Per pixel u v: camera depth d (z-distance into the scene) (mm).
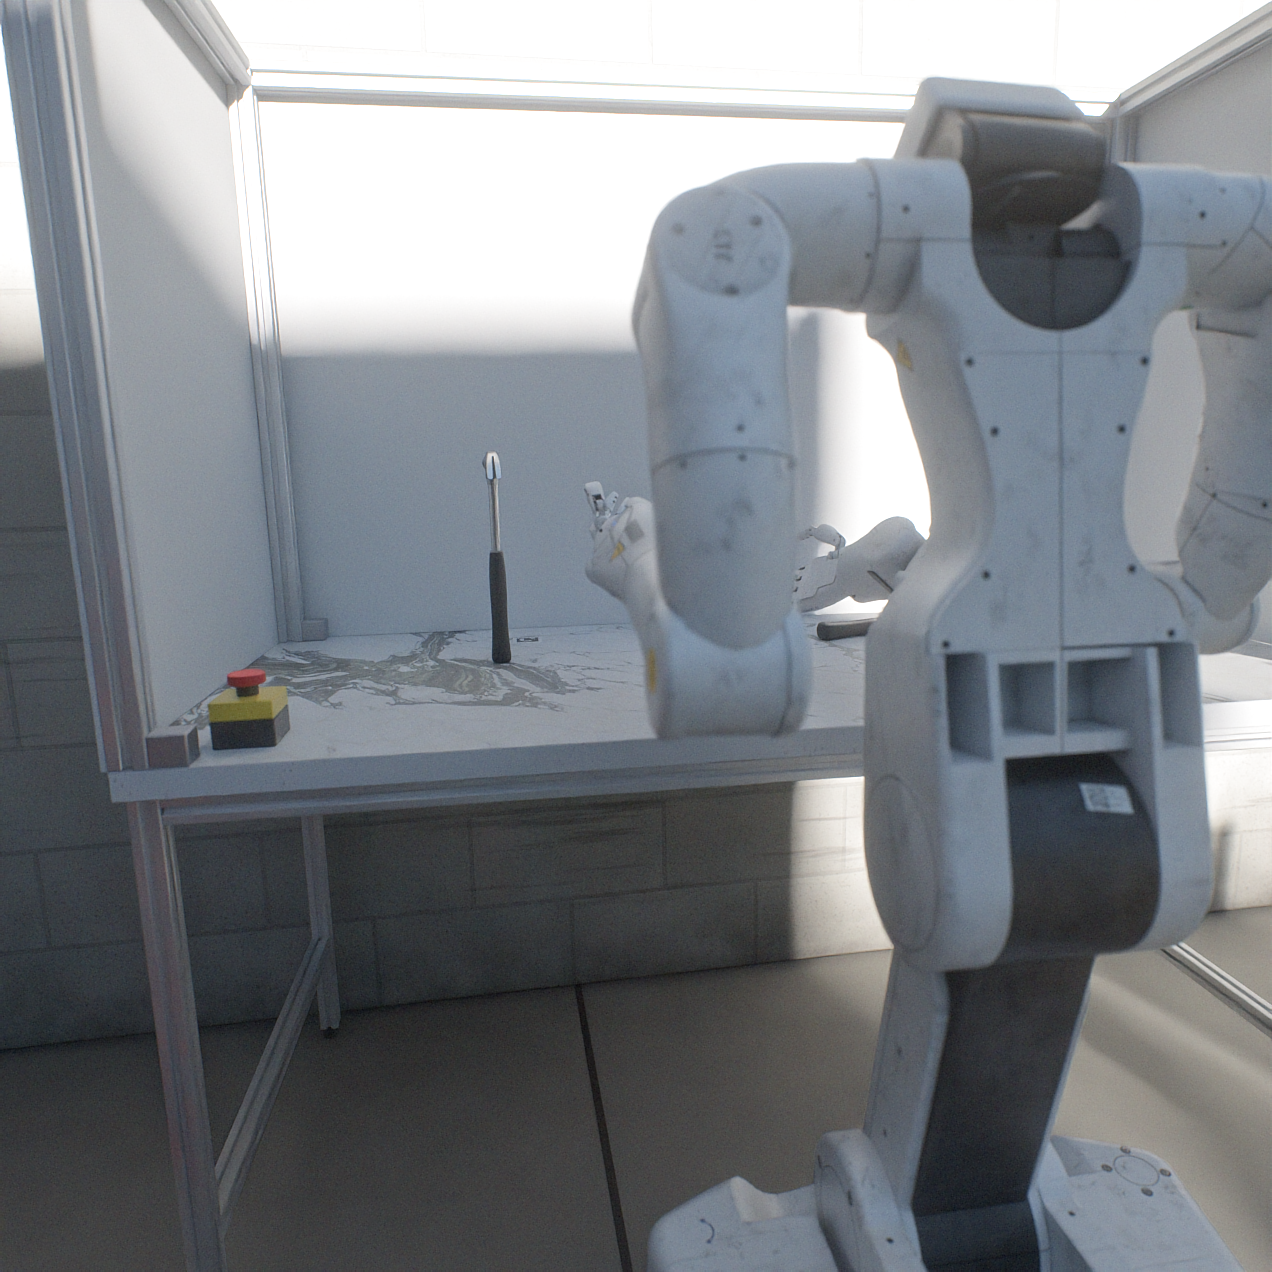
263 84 1467
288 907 1799
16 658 1634
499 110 1560
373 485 1639
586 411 1670
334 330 1584
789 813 1948
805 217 585
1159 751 617
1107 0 1758
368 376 1606
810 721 1066
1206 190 622
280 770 959
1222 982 1520
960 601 611
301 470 1617
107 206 998
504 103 1557
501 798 1009
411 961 1862
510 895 1873
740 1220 866
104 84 1005
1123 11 1767
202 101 1340
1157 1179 905
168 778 944
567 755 1001
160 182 1158
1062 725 627
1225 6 1800
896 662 656
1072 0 1747
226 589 1347
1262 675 1241
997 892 597
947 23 1715
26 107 820
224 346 1391
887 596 1156
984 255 621
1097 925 617
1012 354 607
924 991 713
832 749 1046
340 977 1842
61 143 829
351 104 1526
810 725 1049
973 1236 781
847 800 1966
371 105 1531
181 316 1211
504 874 1863
